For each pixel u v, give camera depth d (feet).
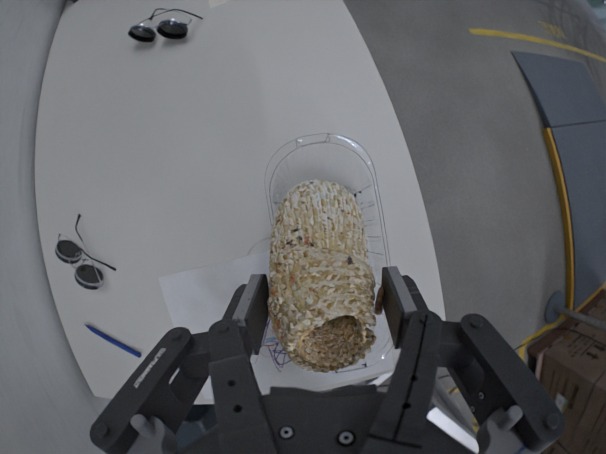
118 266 1.114
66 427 0.797
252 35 1.054
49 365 0.931
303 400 0.201
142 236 1.102
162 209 1.093
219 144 1.073
